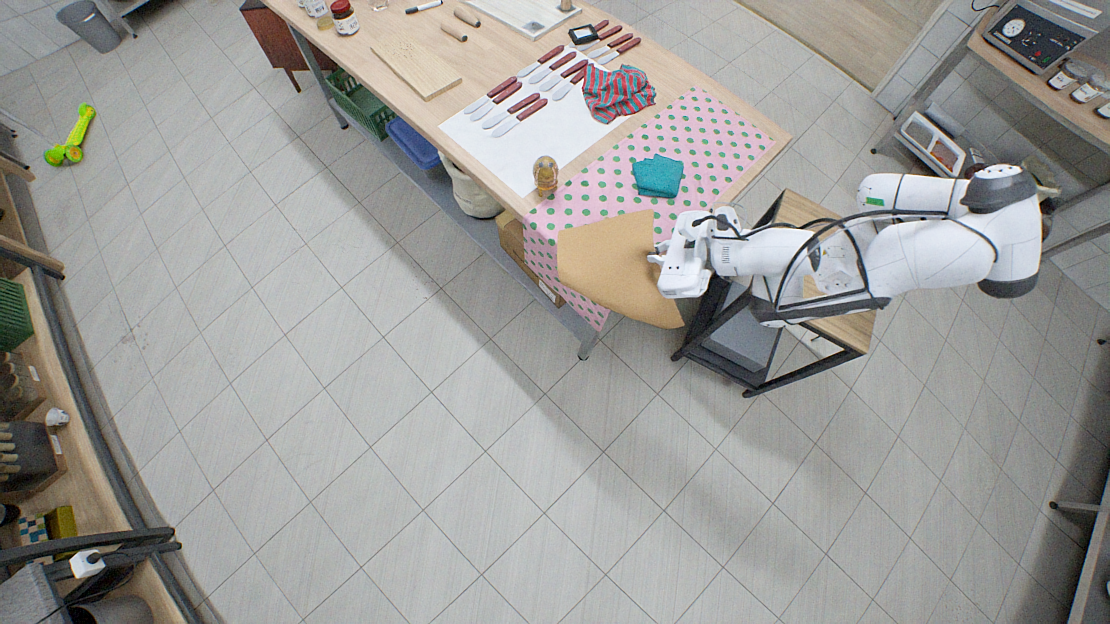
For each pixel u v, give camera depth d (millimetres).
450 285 1900
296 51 1979
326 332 1806
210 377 1712
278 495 1560
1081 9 1195
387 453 1640
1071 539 1525
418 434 1672
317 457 1621
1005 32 1367
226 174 2098
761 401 1757
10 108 2333
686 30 2603
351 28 1253
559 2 1328
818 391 1777
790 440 1700
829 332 1060
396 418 1690
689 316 1882
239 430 1640
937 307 1947
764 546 1550
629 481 1634
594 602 1473
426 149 1724
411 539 1532
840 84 2510
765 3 2803
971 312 1946
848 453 1682
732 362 1660
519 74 1207
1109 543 1330
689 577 1509
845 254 995
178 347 1752
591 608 1465
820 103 2421
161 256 1914
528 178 1077
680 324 949
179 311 1814
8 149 2191
